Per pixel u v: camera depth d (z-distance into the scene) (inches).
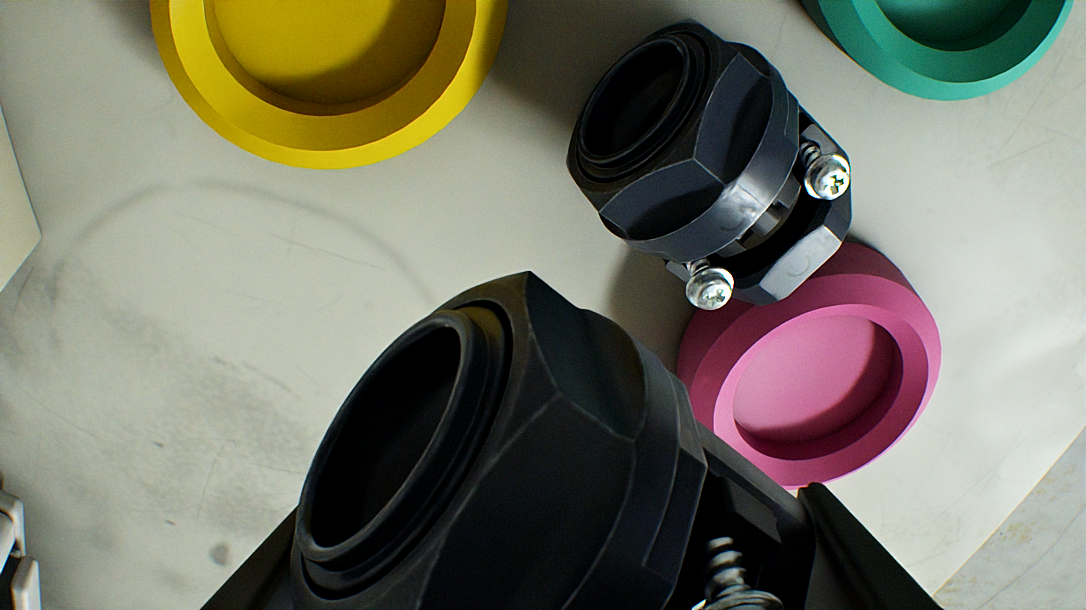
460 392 2.61
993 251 7.48
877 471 9.06
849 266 6.88
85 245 6.91
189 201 6.77
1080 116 6.68
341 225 7.00
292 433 8.23
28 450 8.25
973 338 8.07
